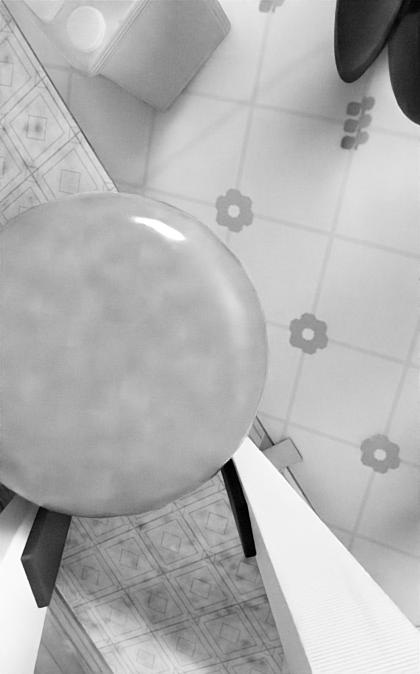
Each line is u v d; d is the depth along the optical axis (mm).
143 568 1269
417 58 202
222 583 1208
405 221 276
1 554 67
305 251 295
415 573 320
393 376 297
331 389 309
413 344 289
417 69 204
